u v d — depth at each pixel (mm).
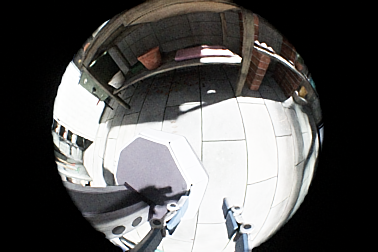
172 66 420
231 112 552
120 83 521
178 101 688
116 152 661
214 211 340
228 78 688
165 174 251
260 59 279
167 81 841
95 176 635
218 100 610
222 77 700
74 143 724
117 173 288
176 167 253
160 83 858
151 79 962
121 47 473
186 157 289
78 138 925
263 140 426
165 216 57
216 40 541
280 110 442
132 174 272
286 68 247
